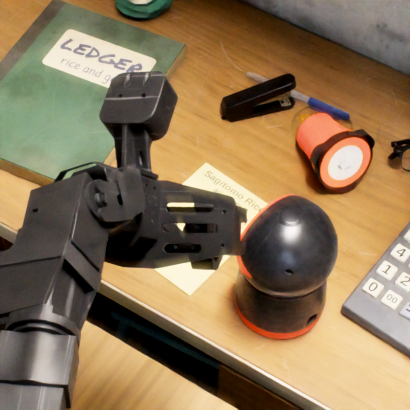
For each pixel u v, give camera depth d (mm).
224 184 1233
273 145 1274
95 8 1415
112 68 1317
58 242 672
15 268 678
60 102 1280
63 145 1238
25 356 630
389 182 1243
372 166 1257
